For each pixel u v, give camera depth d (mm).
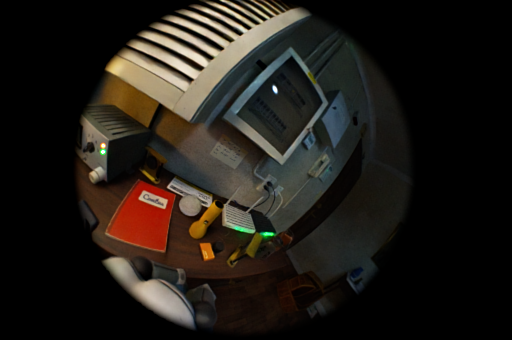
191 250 207
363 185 1099
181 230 238
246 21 98
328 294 550
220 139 428
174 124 347
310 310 437
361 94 484
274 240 310
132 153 223
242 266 249
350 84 423
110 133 118
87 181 80
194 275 151
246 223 428
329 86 412
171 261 147
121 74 77
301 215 957
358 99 501
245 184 568
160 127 333
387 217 545
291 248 1593
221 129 411
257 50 163
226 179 523
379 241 491
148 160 266
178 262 156
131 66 81
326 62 317
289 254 1529
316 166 636
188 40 100
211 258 210
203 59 138
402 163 440
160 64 115
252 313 395
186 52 117
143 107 270
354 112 547
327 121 412
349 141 679
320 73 347
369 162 1110
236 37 122
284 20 96
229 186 547
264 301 560
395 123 351
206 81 159
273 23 103
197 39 108
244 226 405
